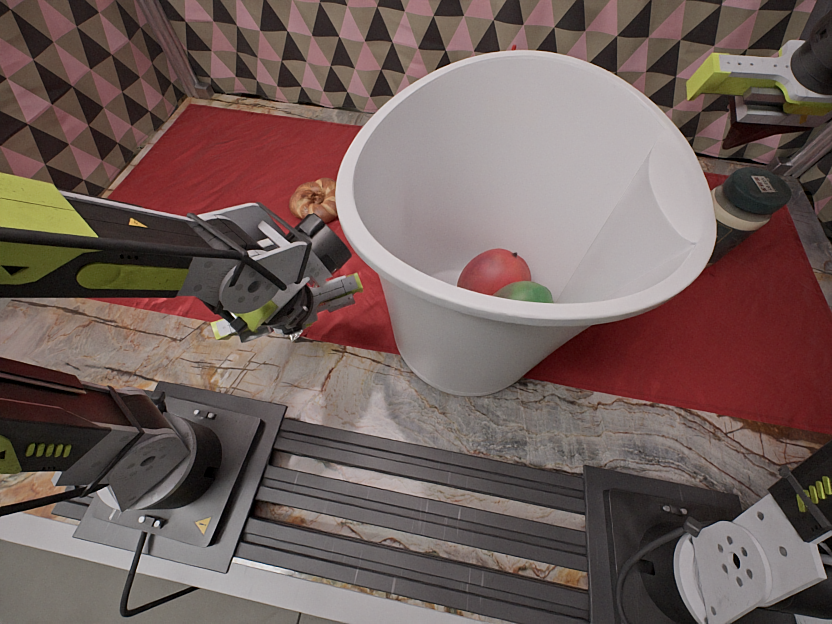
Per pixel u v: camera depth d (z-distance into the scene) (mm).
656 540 345
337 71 810
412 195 456
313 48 771
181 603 986
